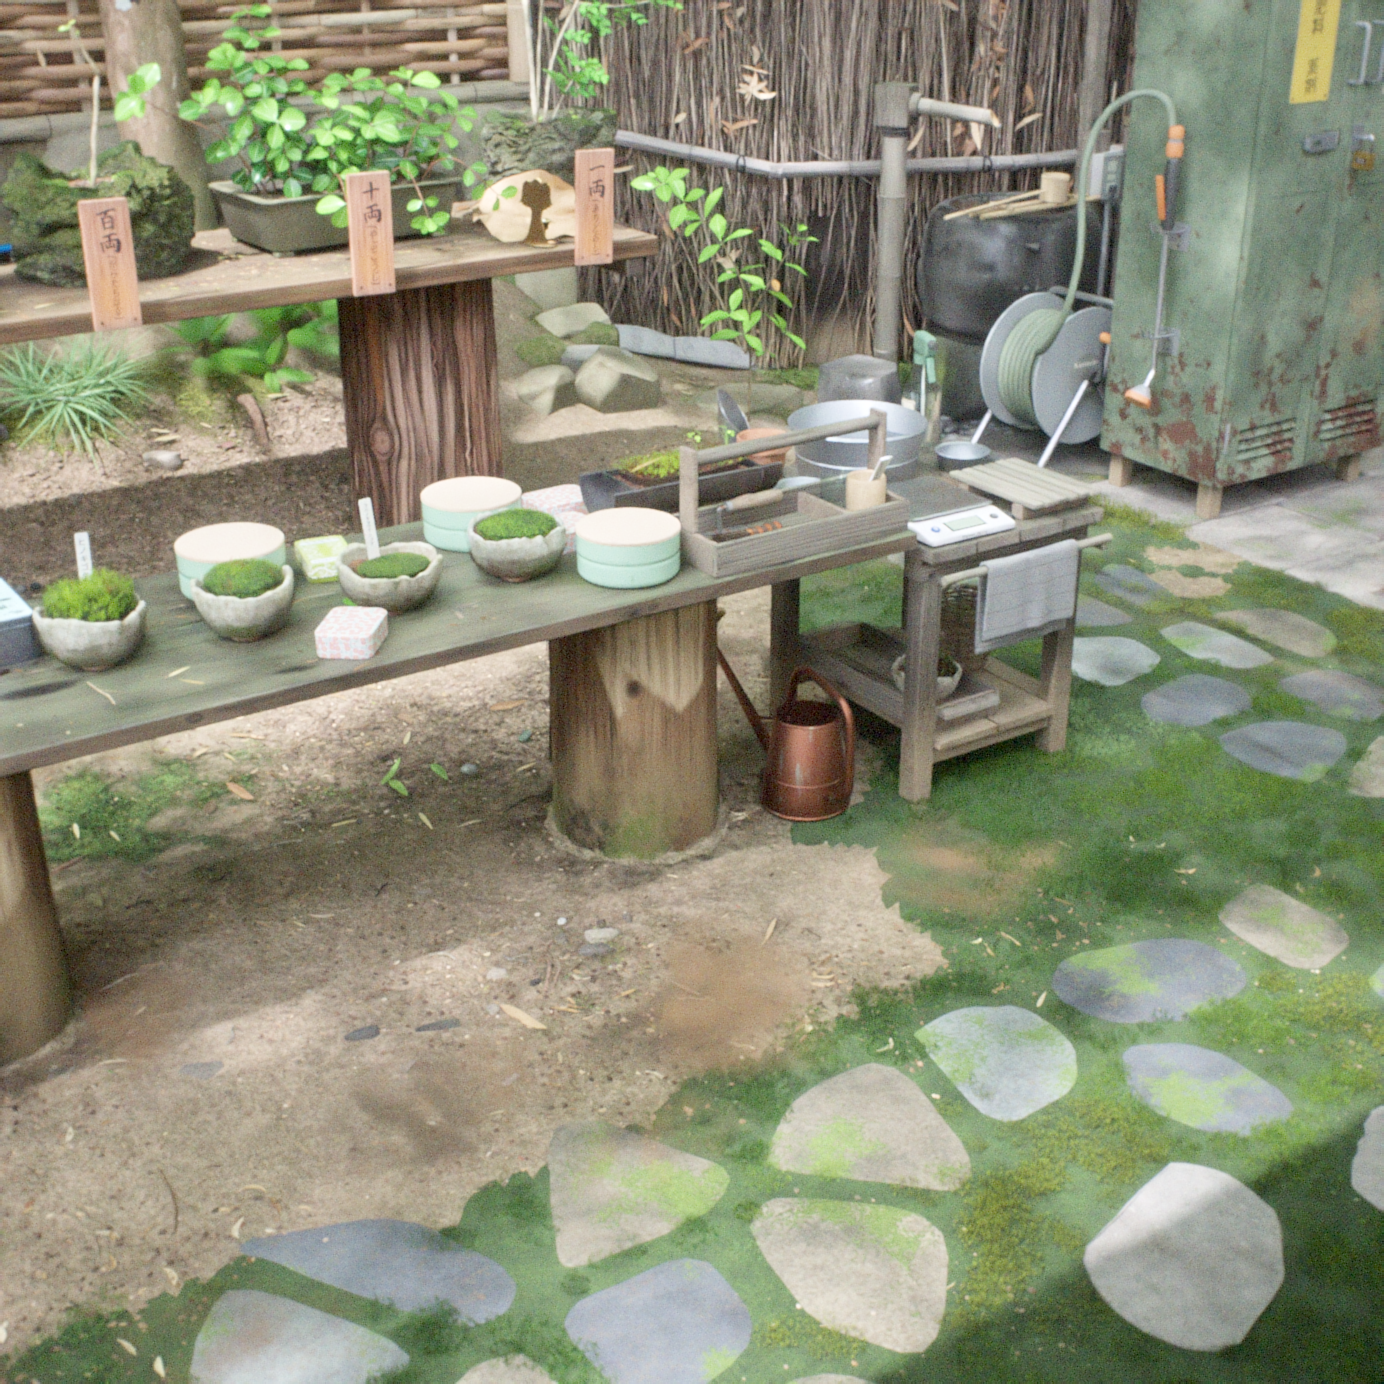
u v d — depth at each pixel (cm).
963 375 500.7
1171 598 387.7
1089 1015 250.9
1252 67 390.4
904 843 294.3
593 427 491.7
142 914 276.4
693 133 533.3
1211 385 420.3
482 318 398.6
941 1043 245.1
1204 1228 211.7
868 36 528.2
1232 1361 193.7
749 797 309.1
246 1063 242.5
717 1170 221.9
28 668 236.4
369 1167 223.1
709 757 289.4
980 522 290.9
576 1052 243.7
